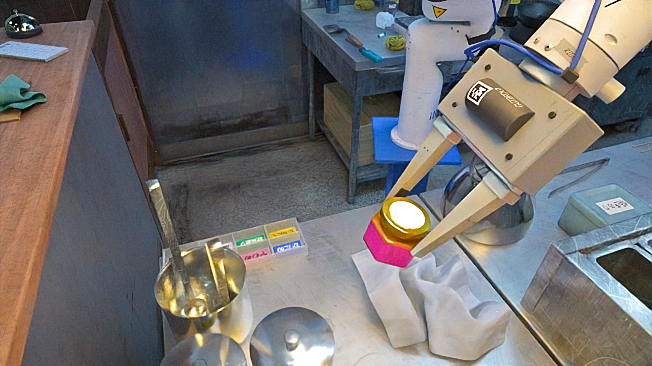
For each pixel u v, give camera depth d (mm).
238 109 2407
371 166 2131
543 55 343
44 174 629
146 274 1303
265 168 2393
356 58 1641
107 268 900
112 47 1736
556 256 638
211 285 751
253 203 2152
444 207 908
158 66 2105
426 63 924
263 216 2076
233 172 2360
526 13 2268
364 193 2223
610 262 661
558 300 654
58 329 595
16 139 704
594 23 322
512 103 357
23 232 533
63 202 727
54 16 1824
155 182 585
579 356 638
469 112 404
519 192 365
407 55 950
